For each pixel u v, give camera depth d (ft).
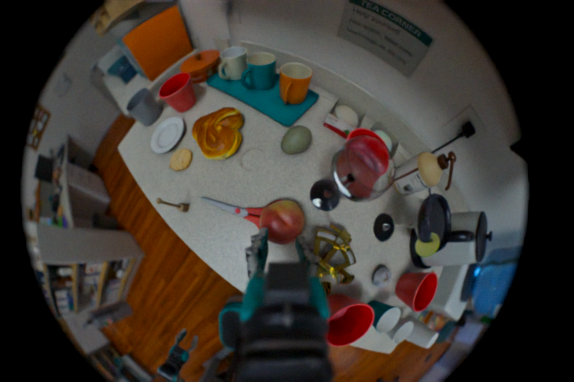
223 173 1.177
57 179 1.661
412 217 1.101
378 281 0.898
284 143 1.083
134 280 3.427
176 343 1.058
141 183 1.158
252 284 0.389
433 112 0.728
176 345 1.021
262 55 1.138
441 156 0.637
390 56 0.652
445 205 0.555
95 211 3.363
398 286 0.914
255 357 0.187
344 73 1.098
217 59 1.281
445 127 0.702
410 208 1.121
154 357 2.509
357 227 1.091
